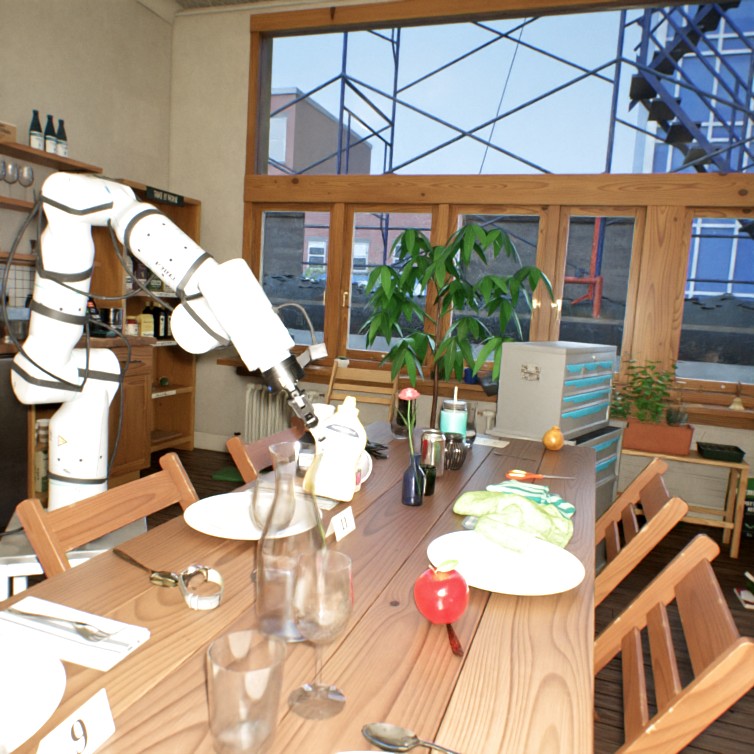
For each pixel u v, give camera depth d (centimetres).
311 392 449.1
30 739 64.3
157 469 435.0
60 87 386.7
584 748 68.1
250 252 472.8
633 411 395.0
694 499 389.6
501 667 82.6
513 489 151.9
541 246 410.3
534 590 101.4
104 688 73.2
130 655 80.1
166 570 105.0
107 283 406.7
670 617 264.9
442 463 171.1
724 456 337.4
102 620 85.6
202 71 472.2
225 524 124.5
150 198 420.0
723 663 82.7
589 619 97.2
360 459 153.7
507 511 132.0
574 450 217.6
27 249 375.5
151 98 462.9
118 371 148.8
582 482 176.6
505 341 333.3
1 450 301.2
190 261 128.8
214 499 136.1
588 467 194.4
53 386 137.3
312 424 116.3
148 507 146.4
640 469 398.1
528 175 403.2
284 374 116.4
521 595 103.9
